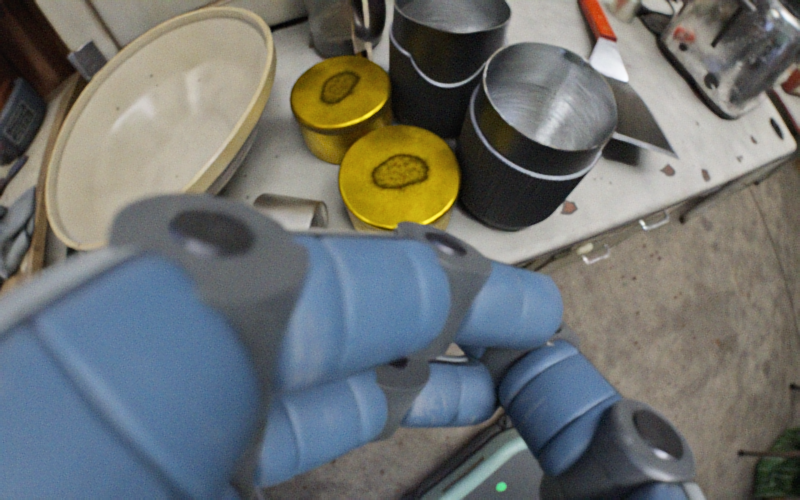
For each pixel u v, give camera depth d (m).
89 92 0.189
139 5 0.199
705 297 1.095
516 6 0.344
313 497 0.834
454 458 0.860
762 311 1.074
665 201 0.262
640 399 0.963
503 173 0.176
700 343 1.029
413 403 0.055
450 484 0.695
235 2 0.253
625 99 0.277
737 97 0.265
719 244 1.181
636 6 0.327
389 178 0.197
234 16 0.216
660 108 0.301
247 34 0.220
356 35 0.257
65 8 0.136
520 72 0.191
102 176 0.210
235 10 0.208
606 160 0.270
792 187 1.373
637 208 0.256
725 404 0.934
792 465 0.599
